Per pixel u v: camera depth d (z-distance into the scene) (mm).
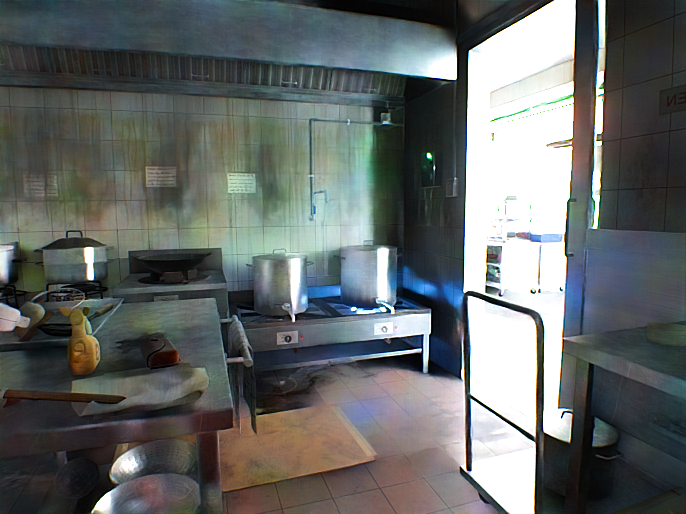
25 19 1932
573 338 1069
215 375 847
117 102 2844
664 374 827
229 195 3135
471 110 2662
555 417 1544
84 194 2841
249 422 2288
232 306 3056
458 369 2886
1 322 662
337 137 3338
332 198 3378
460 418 2323
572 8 2023
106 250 2630
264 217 3231
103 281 2934
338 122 3328
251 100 3112
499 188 11673
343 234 3437
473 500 1652
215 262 3095
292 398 2594
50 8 1959
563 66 6478
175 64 2738
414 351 2954
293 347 2667
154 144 2944
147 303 1512
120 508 1169
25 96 2673
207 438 725
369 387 2751
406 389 2714
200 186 3067
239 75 2905
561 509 1364
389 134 3468
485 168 2736
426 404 2500
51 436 626
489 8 2408
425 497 1676
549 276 5722
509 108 8097
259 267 2774
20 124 2681
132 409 695
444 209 2975
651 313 1556
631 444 1645
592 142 1772
